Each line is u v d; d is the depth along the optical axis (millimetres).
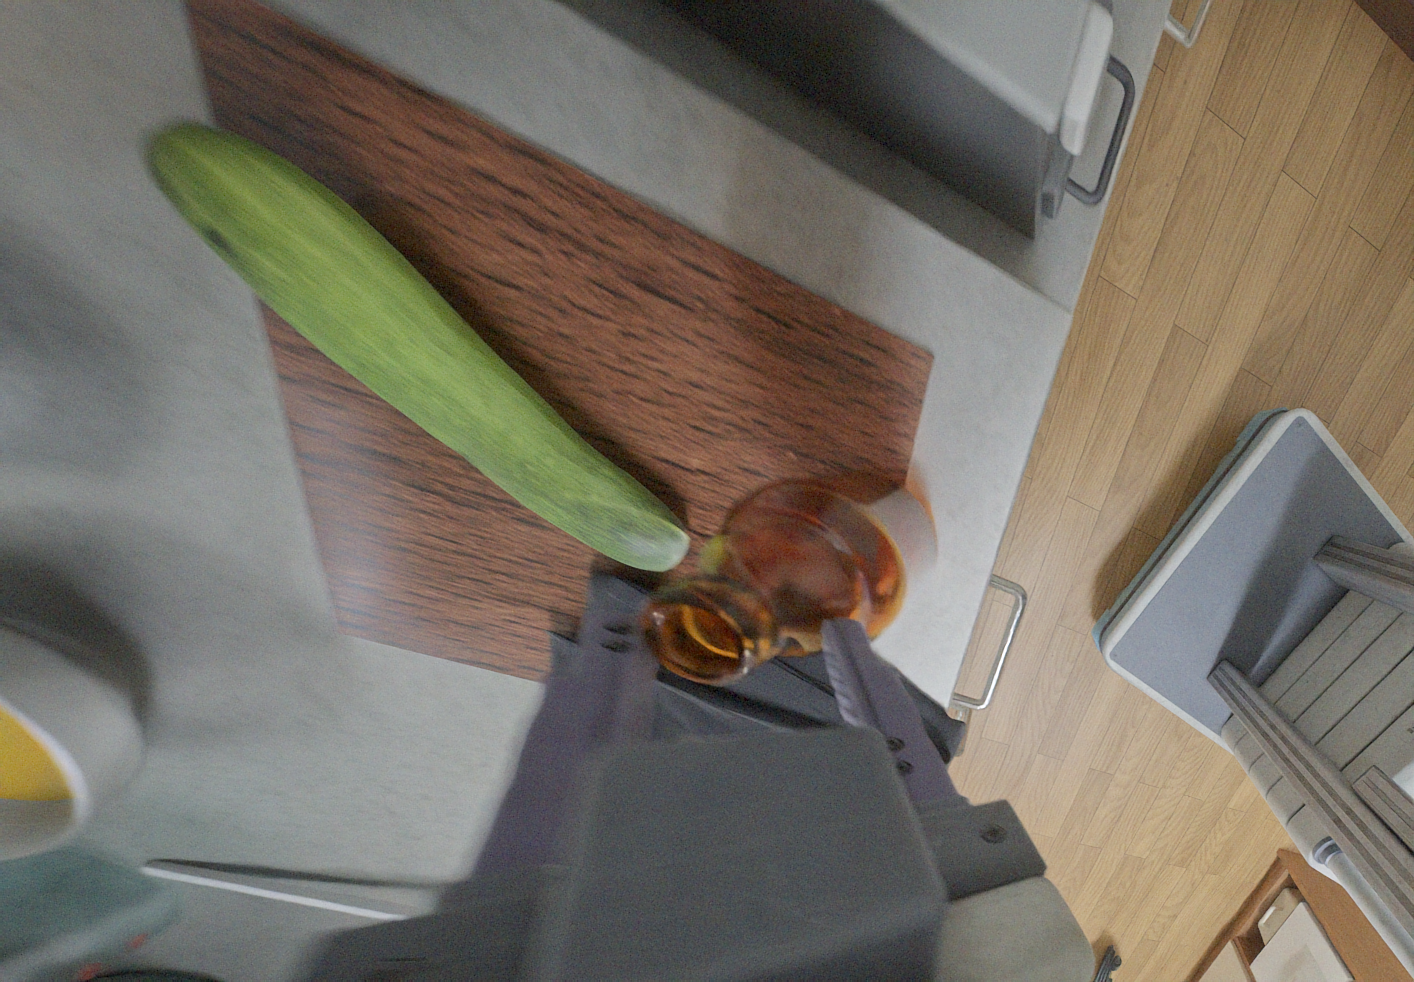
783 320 234
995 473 281
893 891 52
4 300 198
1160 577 908
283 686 277
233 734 284
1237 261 876
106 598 247
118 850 305
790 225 221
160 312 205
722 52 302
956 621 318
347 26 180
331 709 286
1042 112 213
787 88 312
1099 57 249
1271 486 858
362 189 196
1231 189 829
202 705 275
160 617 254
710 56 302
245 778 297
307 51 179
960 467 277
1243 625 977
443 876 348
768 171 213
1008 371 259
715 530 270
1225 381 962
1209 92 771
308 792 306
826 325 237
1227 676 961
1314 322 938
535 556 263
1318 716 870
